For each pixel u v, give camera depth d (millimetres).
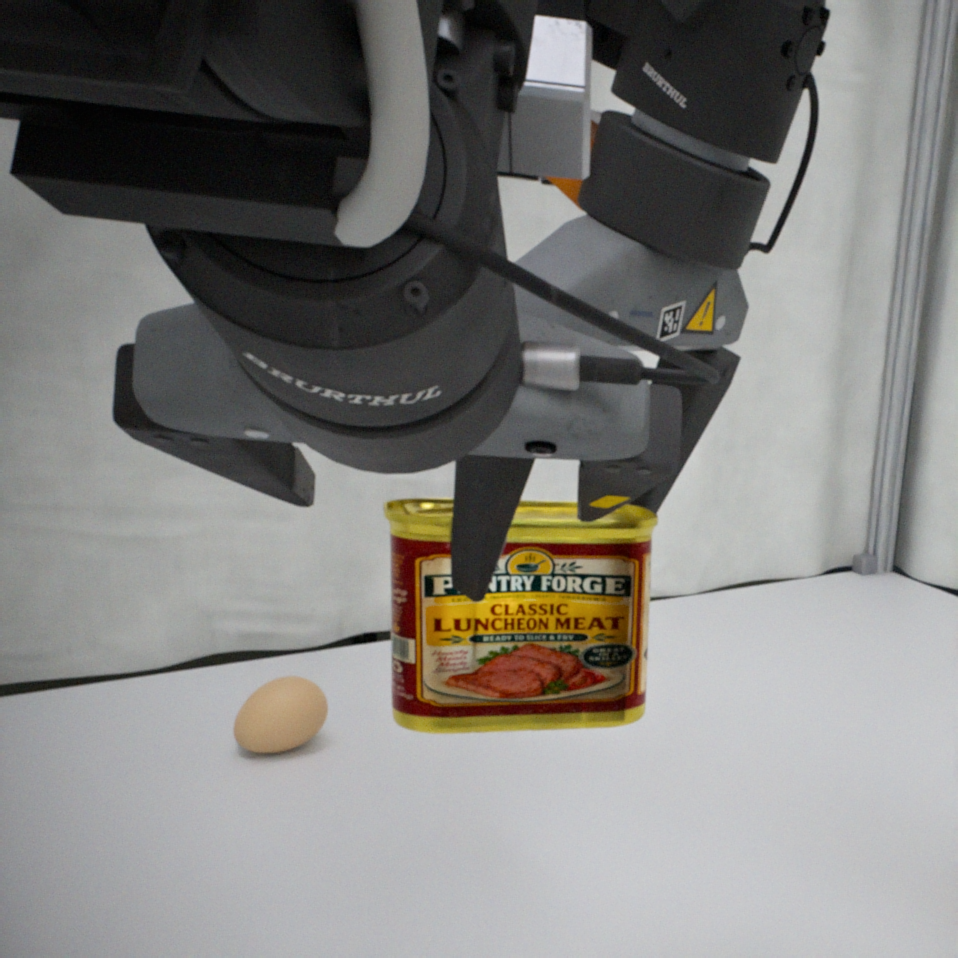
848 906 660
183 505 897
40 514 848
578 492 416
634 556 479
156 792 737
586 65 297
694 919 638
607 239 409
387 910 632
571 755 813
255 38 142
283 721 773
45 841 681
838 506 1254
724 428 1133
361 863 673
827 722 891
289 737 779
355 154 184
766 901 659
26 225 796
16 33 148
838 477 1240
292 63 149
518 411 305
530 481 1041
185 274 218
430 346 232
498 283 243
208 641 939
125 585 884
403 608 465
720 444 1135
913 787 800
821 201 1120
